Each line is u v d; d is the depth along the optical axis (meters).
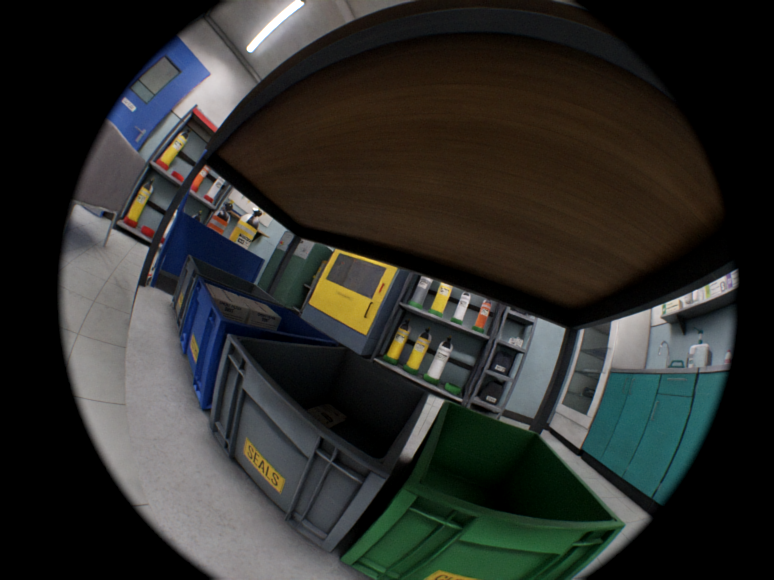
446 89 0.158
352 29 0.089
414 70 0.143
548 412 0.466
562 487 0.145
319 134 0.311
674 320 0.559
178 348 0.309
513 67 0.093
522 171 0.228
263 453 0.170
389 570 0.073
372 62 0.140
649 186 0.089
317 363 0.459
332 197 0.577
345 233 0.870
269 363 0.310
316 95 0.210
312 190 0.574
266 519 0.109
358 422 0.503
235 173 0.584
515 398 1.938
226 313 0.374
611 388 0.912
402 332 2.336
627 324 1.067
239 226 0.960
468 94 0.154
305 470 0.143
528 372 1.985
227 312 0.377
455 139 0.234
